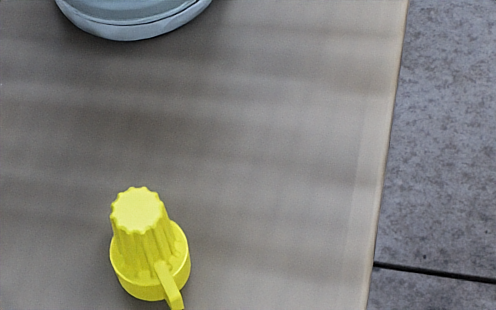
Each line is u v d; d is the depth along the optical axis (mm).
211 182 180
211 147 183
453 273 994
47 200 188
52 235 184
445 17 1119
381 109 176
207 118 186
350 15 186
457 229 1011
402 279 1005
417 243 1016
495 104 1057
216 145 183
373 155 173
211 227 176
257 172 178
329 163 175
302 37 187
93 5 187
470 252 997
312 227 170
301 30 188
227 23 194
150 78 193
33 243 185
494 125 1047
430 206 1029
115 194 184
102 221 183
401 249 1018
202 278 172
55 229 185
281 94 183
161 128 188
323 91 181
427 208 1029
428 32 1117
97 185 186
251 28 191
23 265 183
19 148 195
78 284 179
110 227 182
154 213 146
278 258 170
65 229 184
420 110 1079
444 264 999
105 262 179
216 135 184
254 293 168
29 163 193
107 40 200
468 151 1043
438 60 1098
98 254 180
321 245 169
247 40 191
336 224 169
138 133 189
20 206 189
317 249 168
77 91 197
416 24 1126
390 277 1009
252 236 173
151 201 147
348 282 164
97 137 191
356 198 170
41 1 210
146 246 151
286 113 181
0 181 193
